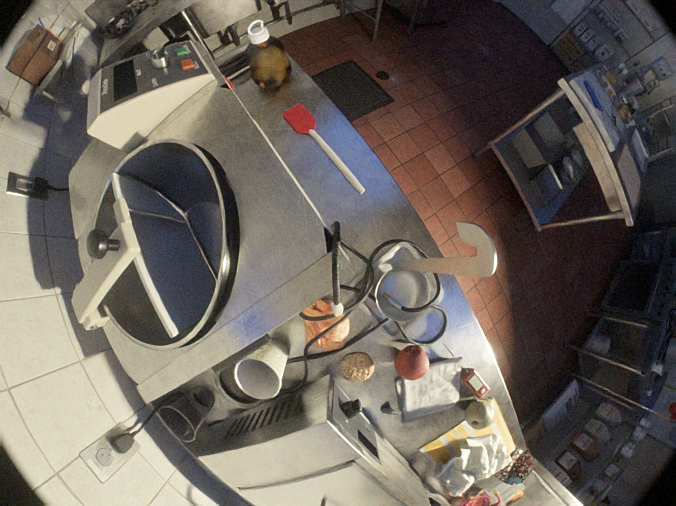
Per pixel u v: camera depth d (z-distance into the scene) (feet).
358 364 1.182
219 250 1.080
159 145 0.651
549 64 4.748
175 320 0.613
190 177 0.947
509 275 4.247
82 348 0.651
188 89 0.658
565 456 1.970
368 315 1.204
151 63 0.560
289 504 0.682
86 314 0.509
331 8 4.165
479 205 4.308
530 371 4.131
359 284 1.244
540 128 3.464
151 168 0.767
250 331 0.666
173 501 0.480
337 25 4.534
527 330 4.188
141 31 1.360
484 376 1.230
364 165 1.285
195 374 0.651
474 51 4.596
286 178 0.693
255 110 1.295
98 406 0.543
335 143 1.289
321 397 0.955
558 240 4.322
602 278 4.314
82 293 0.500
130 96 0.491
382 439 1.095
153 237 0.720
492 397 1.221
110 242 0.473
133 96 0.497
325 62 4.436
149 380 0.641
